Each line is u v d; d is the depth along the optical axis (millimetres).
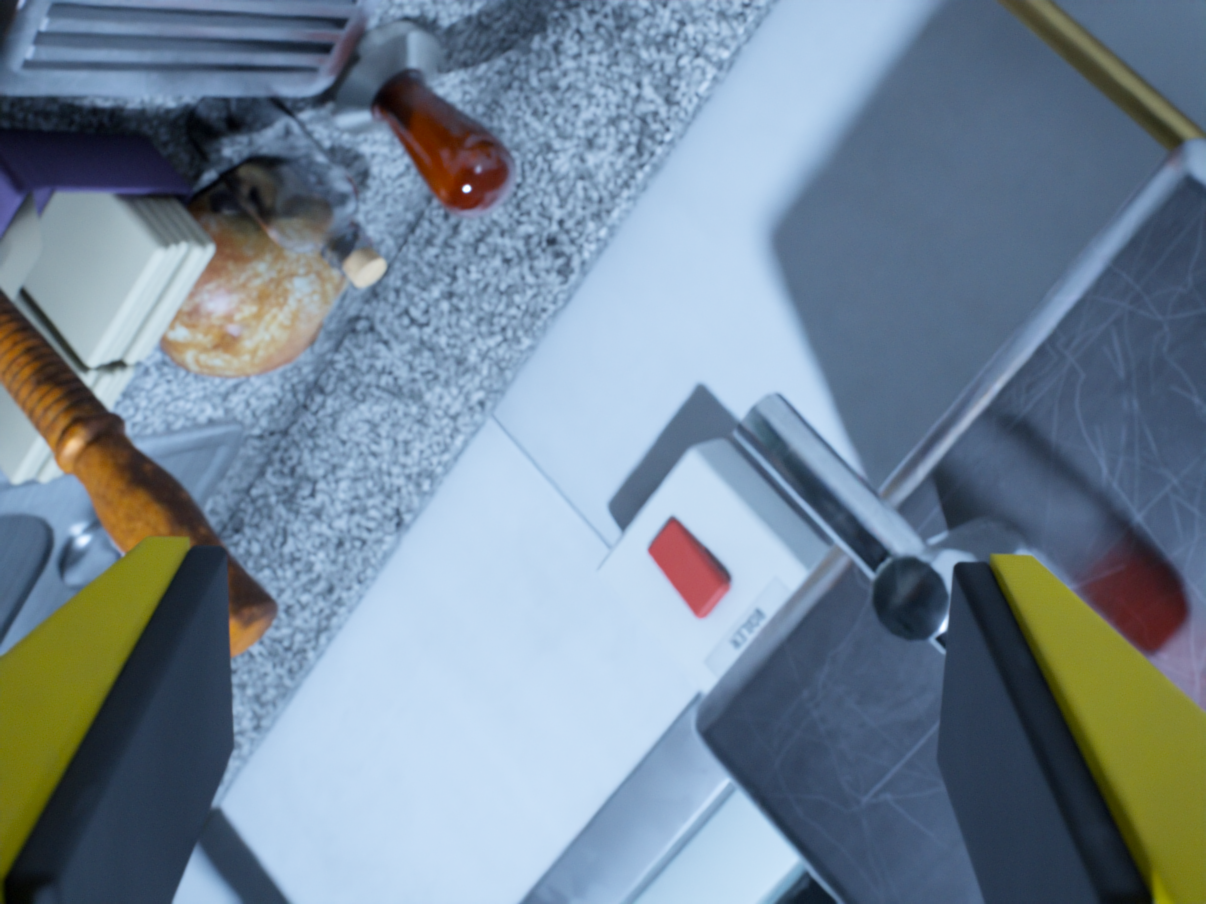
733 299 867
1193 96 739
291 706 1060
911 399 823
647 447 904
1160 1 742
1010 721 85
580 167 885
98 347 717
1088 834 73
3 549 948
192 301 782
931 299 812
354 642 1027
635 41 860
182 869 89
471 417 940
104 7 667
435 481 963
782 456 559
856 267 830
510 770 976
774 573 832
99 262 713
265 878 1089
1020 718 83
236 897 1105
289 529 1020
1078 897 72
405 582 1001
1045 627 90
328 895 1062
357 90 800
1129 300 556
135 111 729
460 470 971
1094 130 763
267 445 1013
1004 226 790
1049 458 576
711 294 874
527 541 952
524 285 912
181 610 90
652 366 897
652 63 856
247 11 690
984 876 89
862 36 815
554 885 964
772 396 567
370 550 989
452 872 1008
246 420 975
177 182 729
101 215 710
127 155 721
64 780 75
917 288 815
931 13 796
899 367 825
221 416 954
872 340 830
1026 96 777
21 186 662
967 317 804
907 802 618
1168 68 744
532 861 976
